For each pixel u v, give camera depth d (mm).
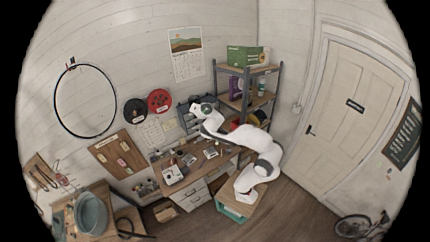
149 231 1078
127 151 930
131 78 733
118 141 836
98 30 397
